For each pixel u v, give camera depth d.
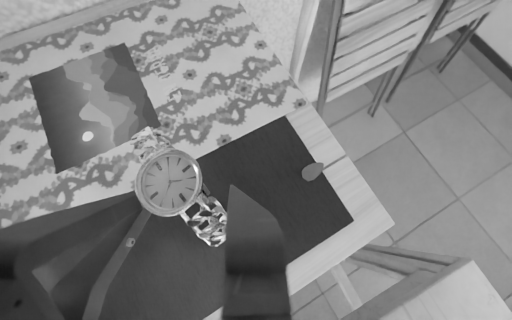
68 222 0.084
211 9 0.343
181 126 0.283
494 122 1.196
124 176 0.262
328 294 0.936
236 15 0.340
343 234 0.249
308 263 0.240
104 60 0.311
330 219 0.253
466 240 1.012
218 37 0.326
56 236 0.078
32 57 0.309
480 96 1.243
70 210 0.095
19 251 0.068
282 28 0.610
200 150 0.273
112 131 0.279
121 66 0.308
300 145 0.279
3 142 0.272
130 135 0.278
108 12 0.339
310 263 0.240
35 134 0.276
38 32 0.325
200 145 0.275
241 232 0.075
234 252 0.068
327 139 0.283
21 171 0.262
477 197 1.072
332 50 0.641
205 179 0.264
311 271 0.238
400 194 1.069
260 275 0.068
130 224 0.119
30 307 0.071
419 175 1.099
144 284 0.230
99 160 0.267
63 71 0.304
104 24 0.329
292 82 0.306
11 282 0.066
